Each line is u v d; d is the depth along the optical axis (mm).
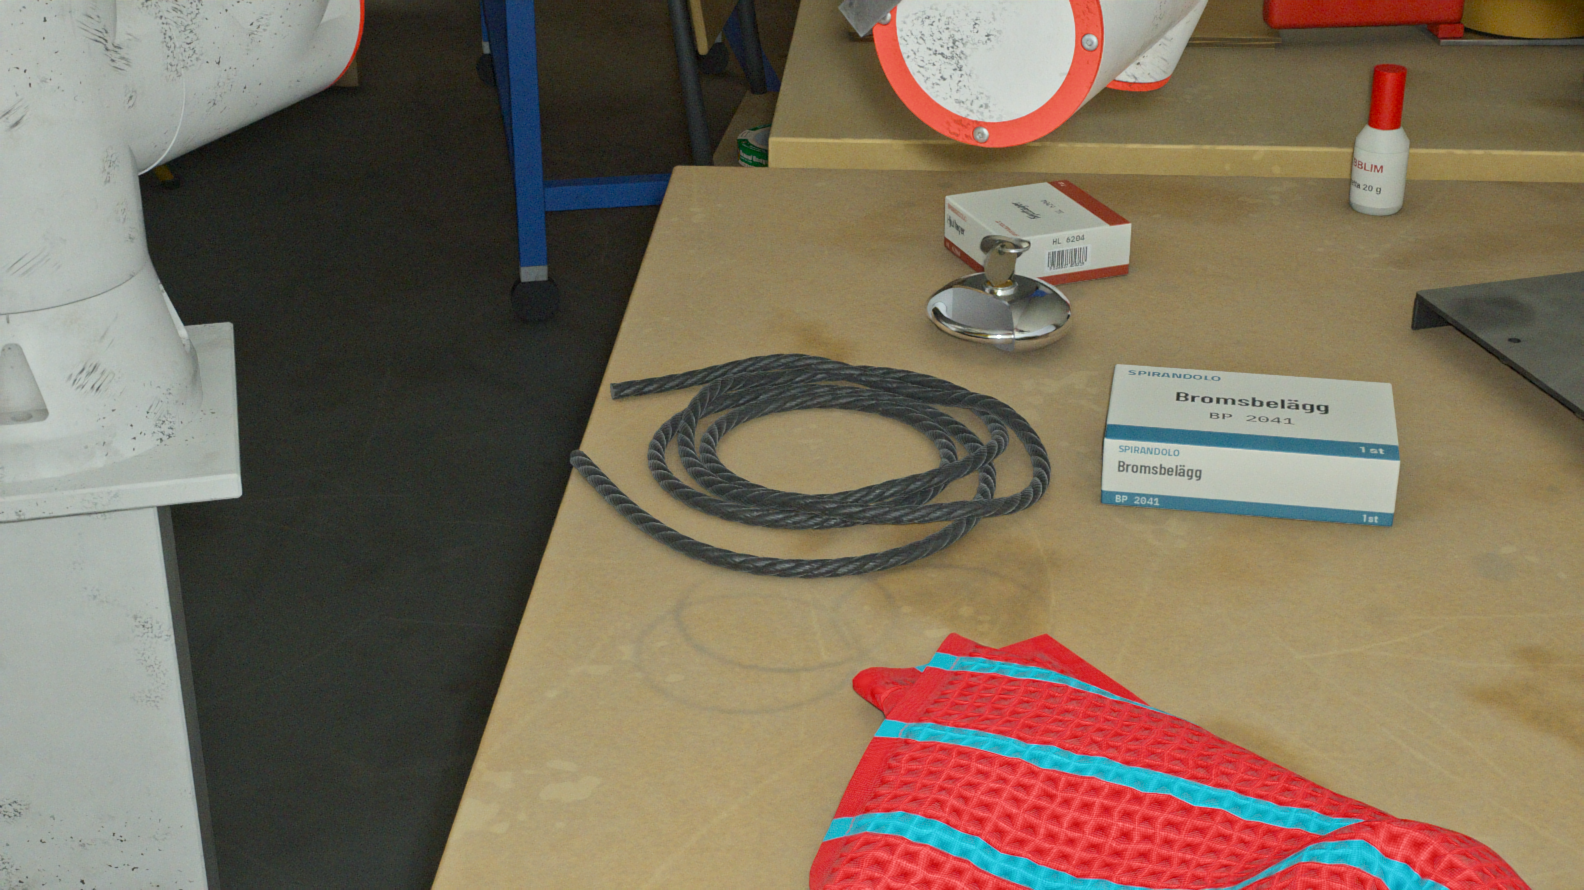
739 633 853
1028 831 710
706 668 831
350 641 2615
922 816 708
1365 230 1228
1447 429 1008
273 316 3467
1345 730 794
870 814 716
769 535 922
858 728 796
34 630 1076
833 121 1397
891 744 746
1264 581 888
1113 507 943
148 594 1082
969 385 1051
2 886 1129
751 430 1009
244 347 3363
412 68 4613
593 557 906
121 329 1033
